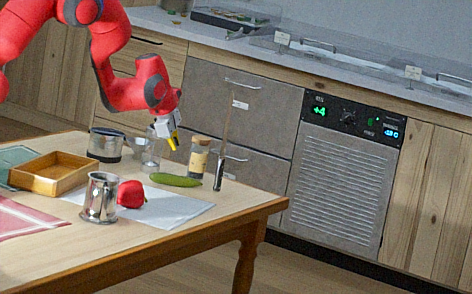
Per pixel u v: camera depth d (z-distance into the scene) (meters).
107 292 4.936
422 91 5.370
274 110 5.714
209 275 5.334
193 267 5.397
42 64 7.185
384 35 6.134
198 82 5.897
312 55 5.629
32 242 3.119
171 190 3.783
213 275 5.343
